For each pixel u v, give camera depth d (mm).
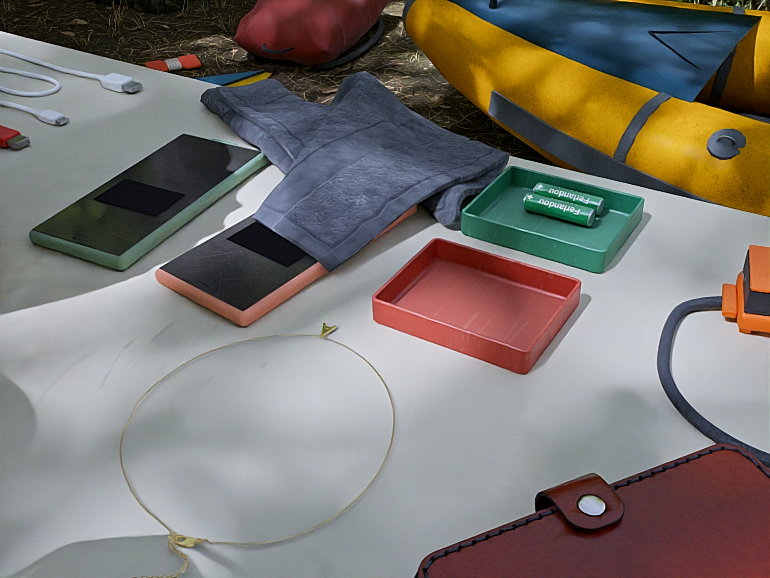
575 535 330
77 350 463
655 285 494
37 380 445
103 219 549
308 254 511
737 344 451
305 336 467
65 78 763
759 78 2052
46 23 3016
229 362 451
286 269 499
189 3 3130
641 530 331
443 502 373
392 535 360
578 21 2006
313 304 489
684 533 329
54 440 410
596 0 2136
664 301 482
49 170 627
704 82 1768
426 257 508
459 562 321
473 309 478
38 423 420
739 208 1582
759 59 2039
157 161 611
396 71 2600
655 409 415
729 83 2084
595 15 2041
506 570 318
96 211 558
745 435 400
